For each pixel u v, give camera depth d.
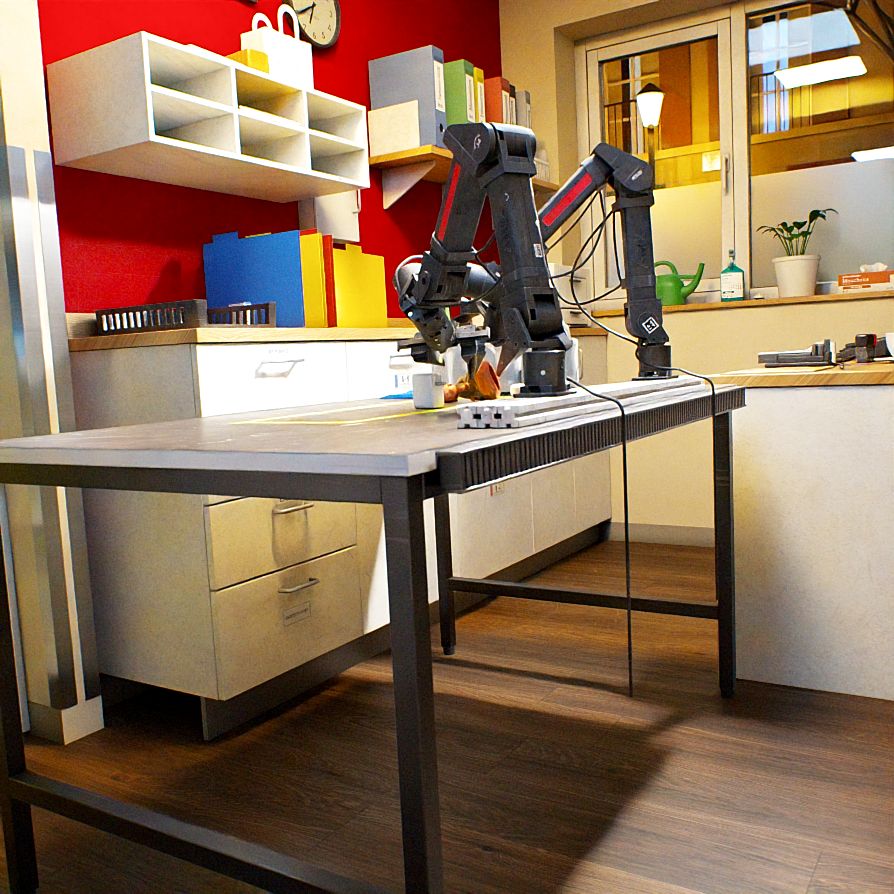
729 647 2.046
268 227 2.649
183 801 1.698
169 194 2.335
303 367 2.129
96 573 2.113
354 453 0.921
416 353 1.617
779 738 1.840
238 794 1.716
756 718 1.944
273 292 2.254
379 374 2.387
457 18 3.531
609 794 1.645
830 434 2.003
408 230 3.265
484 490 2.875
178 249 2.363
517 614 2.809
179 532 1.941
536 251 1.282
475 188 1.375
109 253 2.182
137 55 1.866
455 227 1.398
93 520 2.096
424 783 0.938
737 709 1.997
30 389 1.901
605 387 1.467
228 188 2.429
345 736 1.959
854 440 1.978
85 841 1.568
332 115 2.526
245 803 1.679
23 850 1.372
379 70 2.986
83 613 2.018
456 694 2.171
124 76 1.894
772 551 2.101
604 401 1.374
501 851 1.474
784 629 2.107
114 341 1.975
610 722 1.963
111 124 1.932
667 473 3.661
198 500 1.898
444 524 2.416
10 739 1.352
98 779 1.807
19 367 1.910
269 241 2.242
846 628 2.033
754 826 1.510
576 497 3.489
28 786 1.323
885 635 1.990
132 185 2.236
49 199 1.931
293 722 2.049
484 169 1.303
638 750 1.819
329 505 2.218
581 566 3.388
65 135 2.018
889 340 2.384
